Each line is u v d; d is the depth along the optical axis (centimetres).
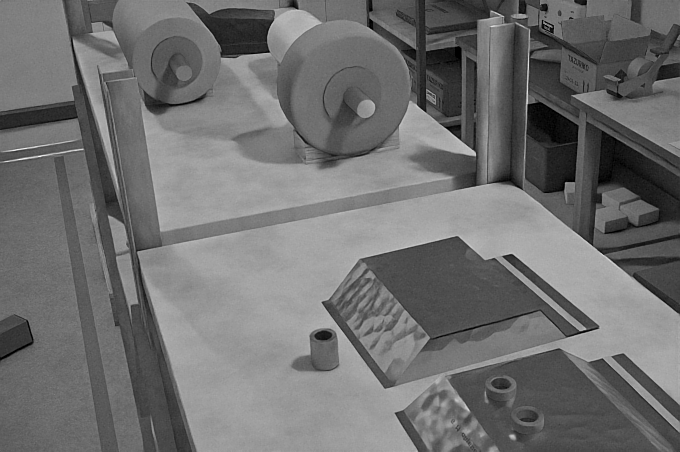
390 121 129.1
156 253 107.9
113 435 284.8
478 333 84.5
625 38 324.3
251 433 78.7
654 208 349.5
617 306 93.1
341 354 88.2
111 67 173.4
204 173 127.7
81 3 206.3
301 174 125.7
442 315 85.9
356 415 80.1
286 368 86.7
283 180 124.3
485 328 84.6
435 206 115.1
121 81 100.3
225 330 92.9
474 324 84.3
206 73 151.3
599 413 74.9
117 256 189.3
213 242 109.6
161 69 148.5
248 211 116.5
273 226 112.5
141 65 147.5
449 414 76.6
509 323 85.4
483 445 72.4
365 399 82.0
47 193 446.6
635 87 287.5
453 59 500.4
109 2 208.2
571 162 374.1
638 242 337.5
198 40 148.7
